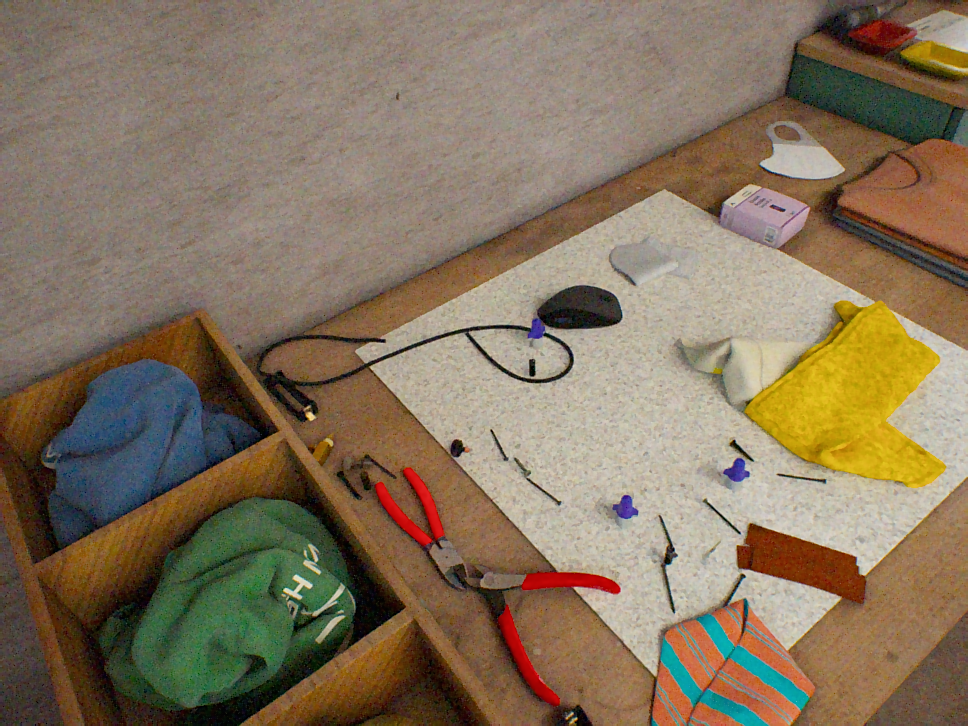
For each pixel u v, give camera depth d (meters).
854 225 1.059
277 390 0.912
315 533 0.685
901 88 1.214
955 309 0.942
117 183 0.744
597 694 0.629
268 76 0.778
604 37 1.038
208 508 0.692
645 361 0.906
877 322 0.882
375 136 0.899
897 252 1.024
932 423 0.810
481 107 0.974
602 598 0.688
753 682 0.618
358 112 0.866
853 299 0.963
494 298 1.010
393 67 0.863
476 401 0.876
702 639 0.643
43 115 0.671
